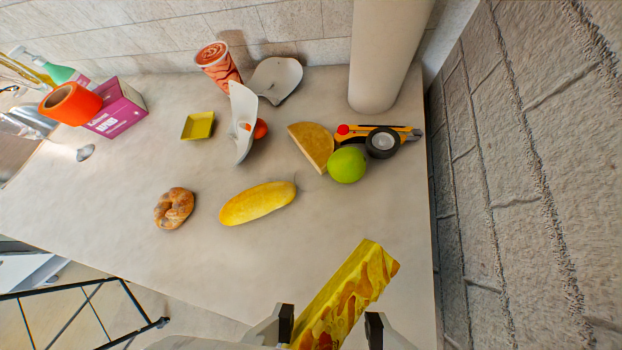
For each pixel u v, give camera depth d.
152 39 0.477
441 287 0.311
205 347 0.083
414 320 0.231
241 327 1.044
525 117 0.196
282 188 0.305
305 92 0.429
